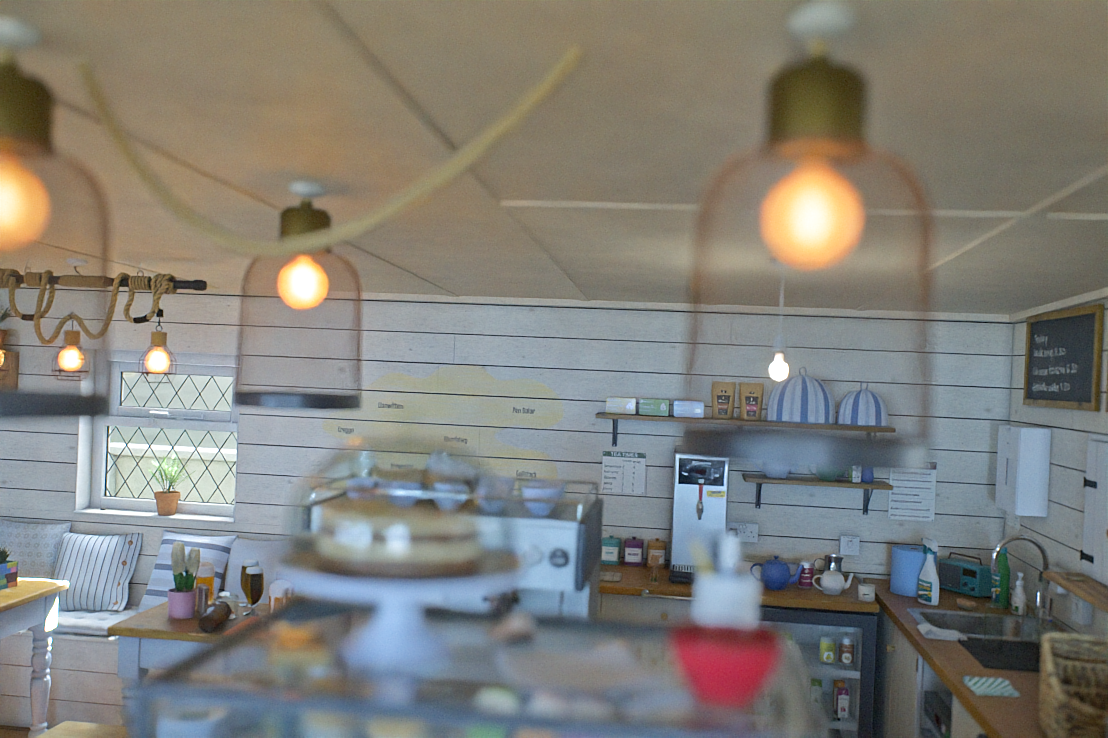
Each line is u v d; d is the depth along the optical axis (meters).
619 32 1.359
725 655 1.022
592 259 3.548
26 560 5.225
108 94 1.772
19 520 5.397
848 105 1.211
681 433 1.255
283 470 5.214
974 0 1.201
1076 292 3.822
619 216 2.704
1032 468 4.224
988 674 3.293
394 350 5.142
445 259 3.730
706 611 1.274
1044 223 2.526
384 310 5.148
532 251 3.374
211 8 1.342
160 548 5.203
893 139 1.823
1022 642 3.635
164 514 5.309
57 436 5.370
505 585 1.150
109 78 1.677
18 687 4.895
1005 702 3.007
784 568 4.461
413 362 5.135
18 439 5.398
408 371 5.132
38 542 5.245
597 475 5.012
